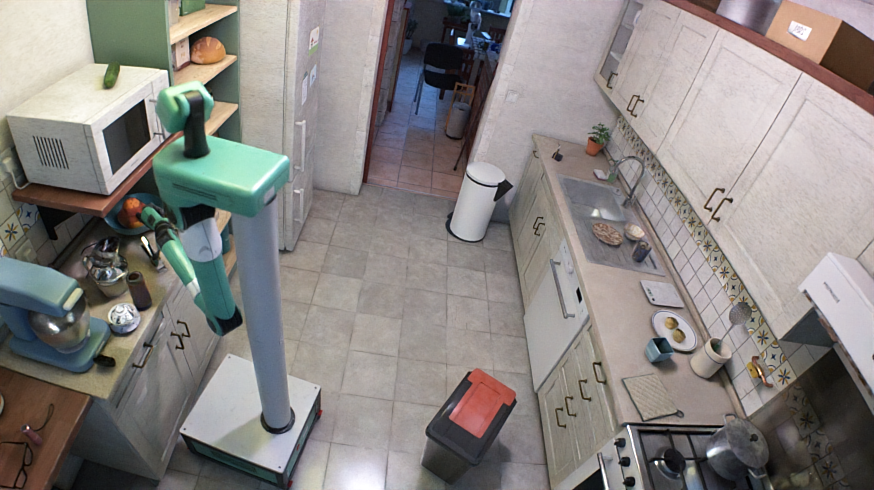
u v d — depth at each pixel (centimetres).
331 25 277.9
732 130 152.6
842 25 102.1
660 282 215.8
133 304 140.5
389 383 243.4
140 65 142.6
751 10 153.1
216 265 119.2
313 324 262.4
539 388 243.0
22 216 118.7
